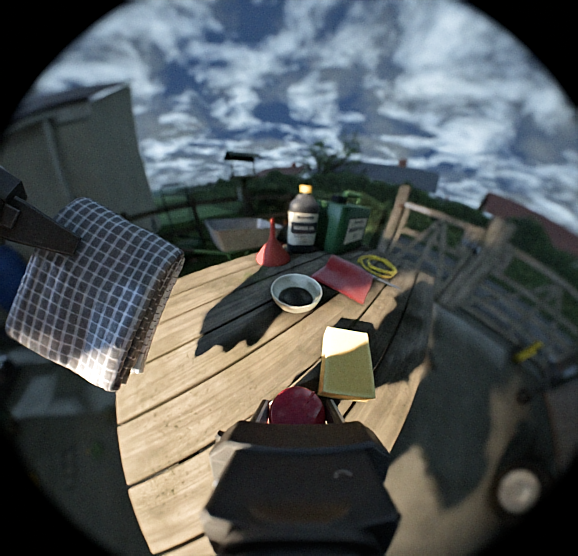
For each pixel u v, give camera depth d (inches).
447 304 52.52
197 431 4.18
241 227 65.46
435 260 51.75
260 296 12.15
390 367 7.44
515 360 23.75
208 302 11.13
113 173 38.04
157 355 6.65
